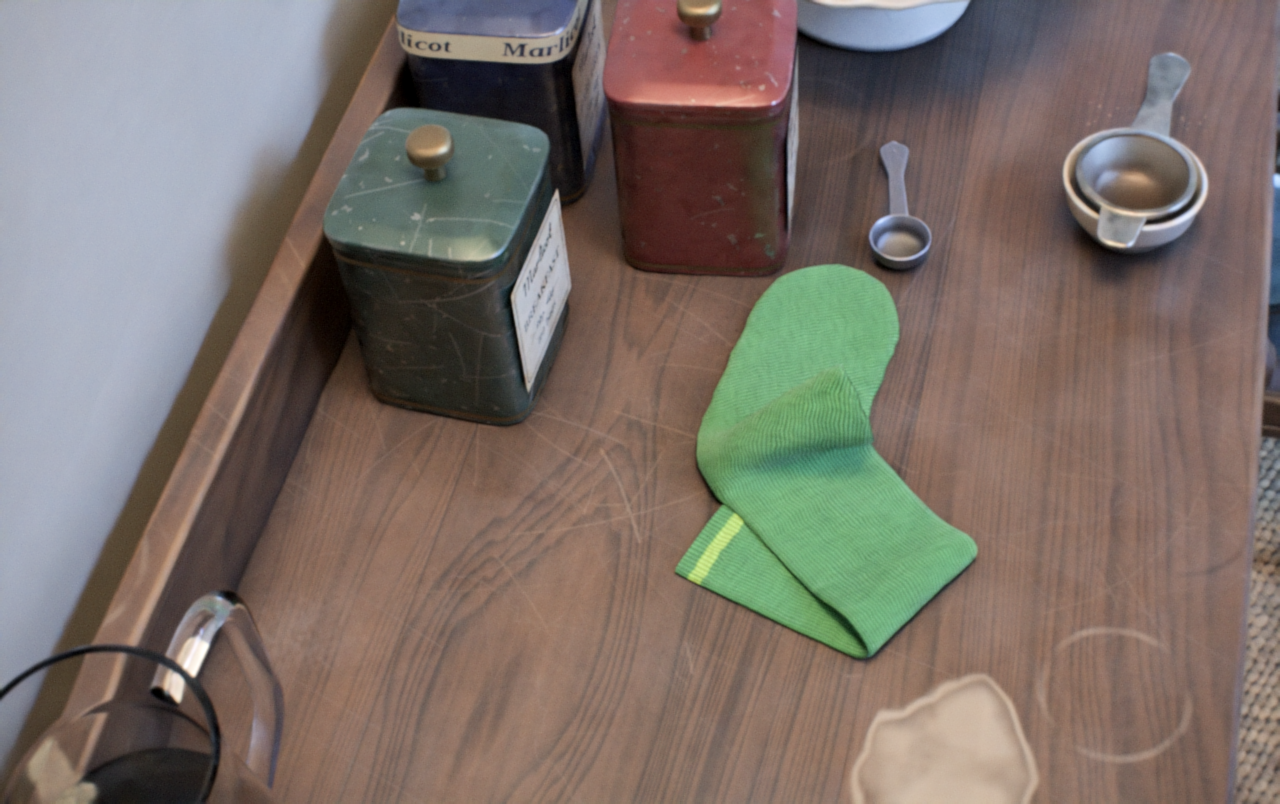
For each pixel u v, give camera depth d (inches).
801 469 36.36
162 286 34.55
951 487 36.23
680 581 35.32
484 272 34.38
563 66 38.63
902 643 34.18
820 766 32.76
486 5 38.19
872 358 38.16
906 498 35.99
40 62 29.18
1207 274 39.12
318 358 38.09
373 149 35.83
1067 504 35.80
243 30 36.24
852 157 41.87
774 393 37.75
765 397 37.71
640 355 38.75
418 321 35.89
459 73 38.88
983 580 34.89
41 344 30.55
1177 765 32.26
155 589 32.38
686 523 36.12
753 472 36.01
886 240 40.13
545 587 35.43
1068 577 34.79
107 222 32.14
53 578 32.03
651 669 34.19
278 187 39.05
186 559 33.28
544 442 37.53
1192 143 41.50
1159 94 40.39
